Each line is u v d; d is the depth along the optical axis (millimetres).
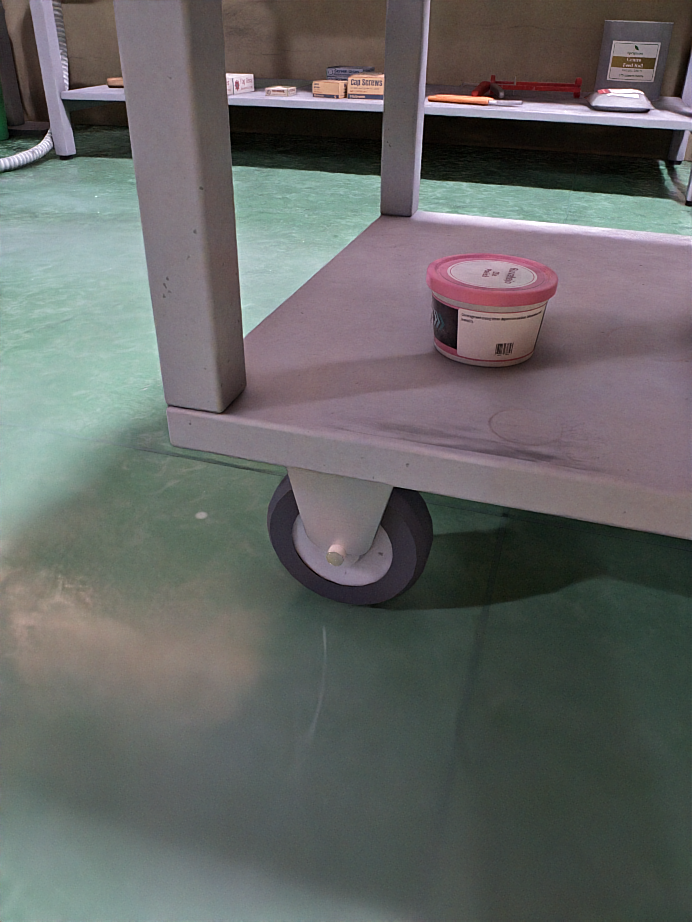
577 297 622
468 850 399
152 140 360
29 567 597
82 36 2660
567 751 454
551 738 462
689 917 368
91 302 1128
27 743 454
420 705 484
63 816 413
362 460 422
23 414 819
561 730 467
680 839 404
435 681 501
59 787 428
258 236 1456
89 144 2428
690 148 2265
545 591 580
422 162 2178
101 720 470
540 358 513
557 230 811
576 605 566
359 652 523
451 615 556
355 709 480
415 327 559
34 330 1030
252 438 438
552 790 431
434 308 505
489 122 2404
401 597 572
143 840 402
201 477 714
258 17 2449
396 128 803
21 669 505
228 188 394
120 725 467
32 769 438
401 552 514
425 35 766
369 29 2367
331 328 555
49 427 795
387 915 369
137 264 1294
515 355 496
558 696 491
